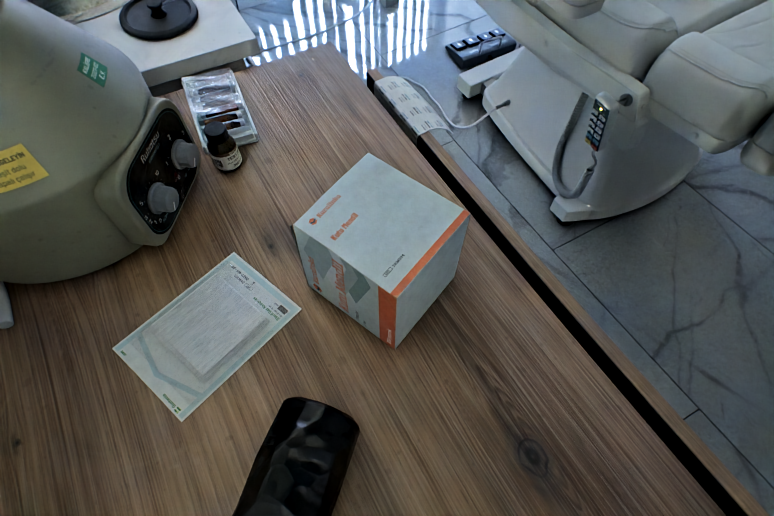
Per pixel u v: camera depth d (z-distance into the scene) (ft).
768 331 4.892
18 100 1.305
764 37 3.807
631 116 4.009
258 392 1.517
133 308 1.667
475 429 1.464
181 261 1.767
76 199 1.436
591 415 1.491
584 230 5.514
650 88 3.917
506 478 1.396
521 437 1.454
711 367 4.691
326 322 1.643
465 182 2.184
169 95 2.226
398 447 1.435
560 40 4.237
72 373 1.550
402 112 2.415
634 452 1.439
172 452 1.428
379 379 1.540
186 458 1.419
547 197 5.764
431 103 6.613
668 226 5.548
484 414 1.487
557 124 5.432
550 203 5.716
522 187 5.843
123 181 1.470
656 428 1.702
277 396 1.511
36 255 1.522
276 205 1.906
